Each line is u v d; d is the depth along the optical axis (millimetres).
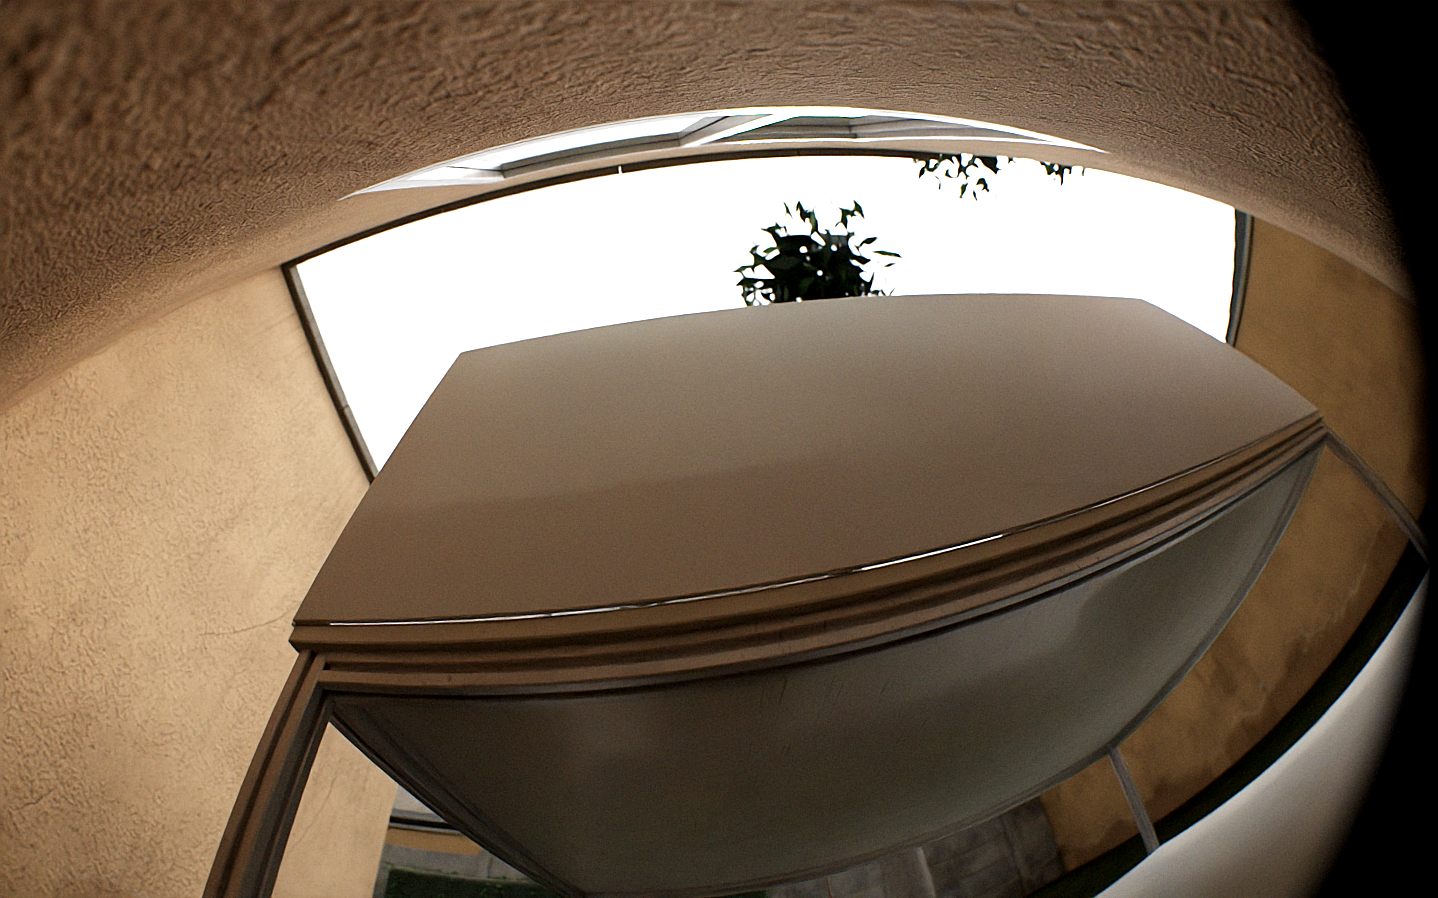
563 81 243
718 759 452
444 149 412
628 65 224
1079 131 279
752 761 459
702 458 471
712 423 524
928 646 347
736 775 482
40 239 107
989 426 413
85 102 55
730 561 350
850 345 643
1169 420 322
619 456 502
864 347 630
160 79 70
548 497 464
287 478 2186
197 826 1107
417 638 348
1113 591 326
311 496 2365
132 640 1135
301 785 278
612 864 768
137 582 1216
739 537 369
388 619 362
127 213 158
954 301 760
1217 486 229
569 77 235
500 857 642
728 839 665
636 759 449
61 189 86
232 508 1776
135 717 1047
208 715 1376
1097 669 434
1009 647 362
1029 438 379
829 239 4843
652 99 355
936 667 368
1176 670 570
